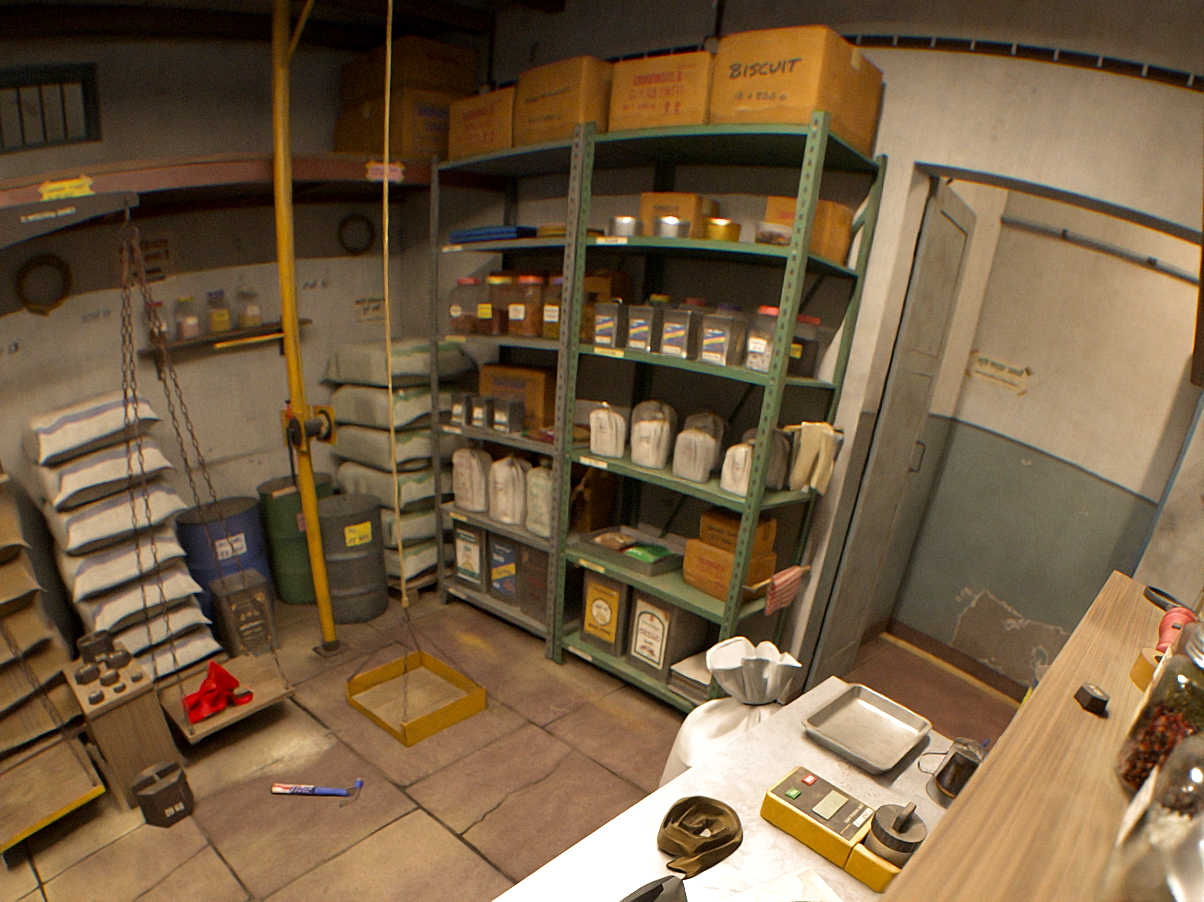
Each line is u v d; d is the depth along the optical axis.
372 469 2.855
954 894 0.273
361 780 2.196
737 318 1.578
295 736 2.388
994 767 0.346
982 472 2.628
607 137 1.307
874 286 1.500
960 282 1.720
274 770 2.247
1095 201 0.950
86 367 1.873
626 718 2.606
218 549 2.582
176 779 1.957
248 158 1.292
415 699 2.549
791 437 2.004
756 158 1.362
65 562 1.930
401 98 1.501
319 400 2.803
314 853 1.992
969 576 2.977
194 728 2.138
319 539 2.440
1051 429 2.281
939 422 2.500
